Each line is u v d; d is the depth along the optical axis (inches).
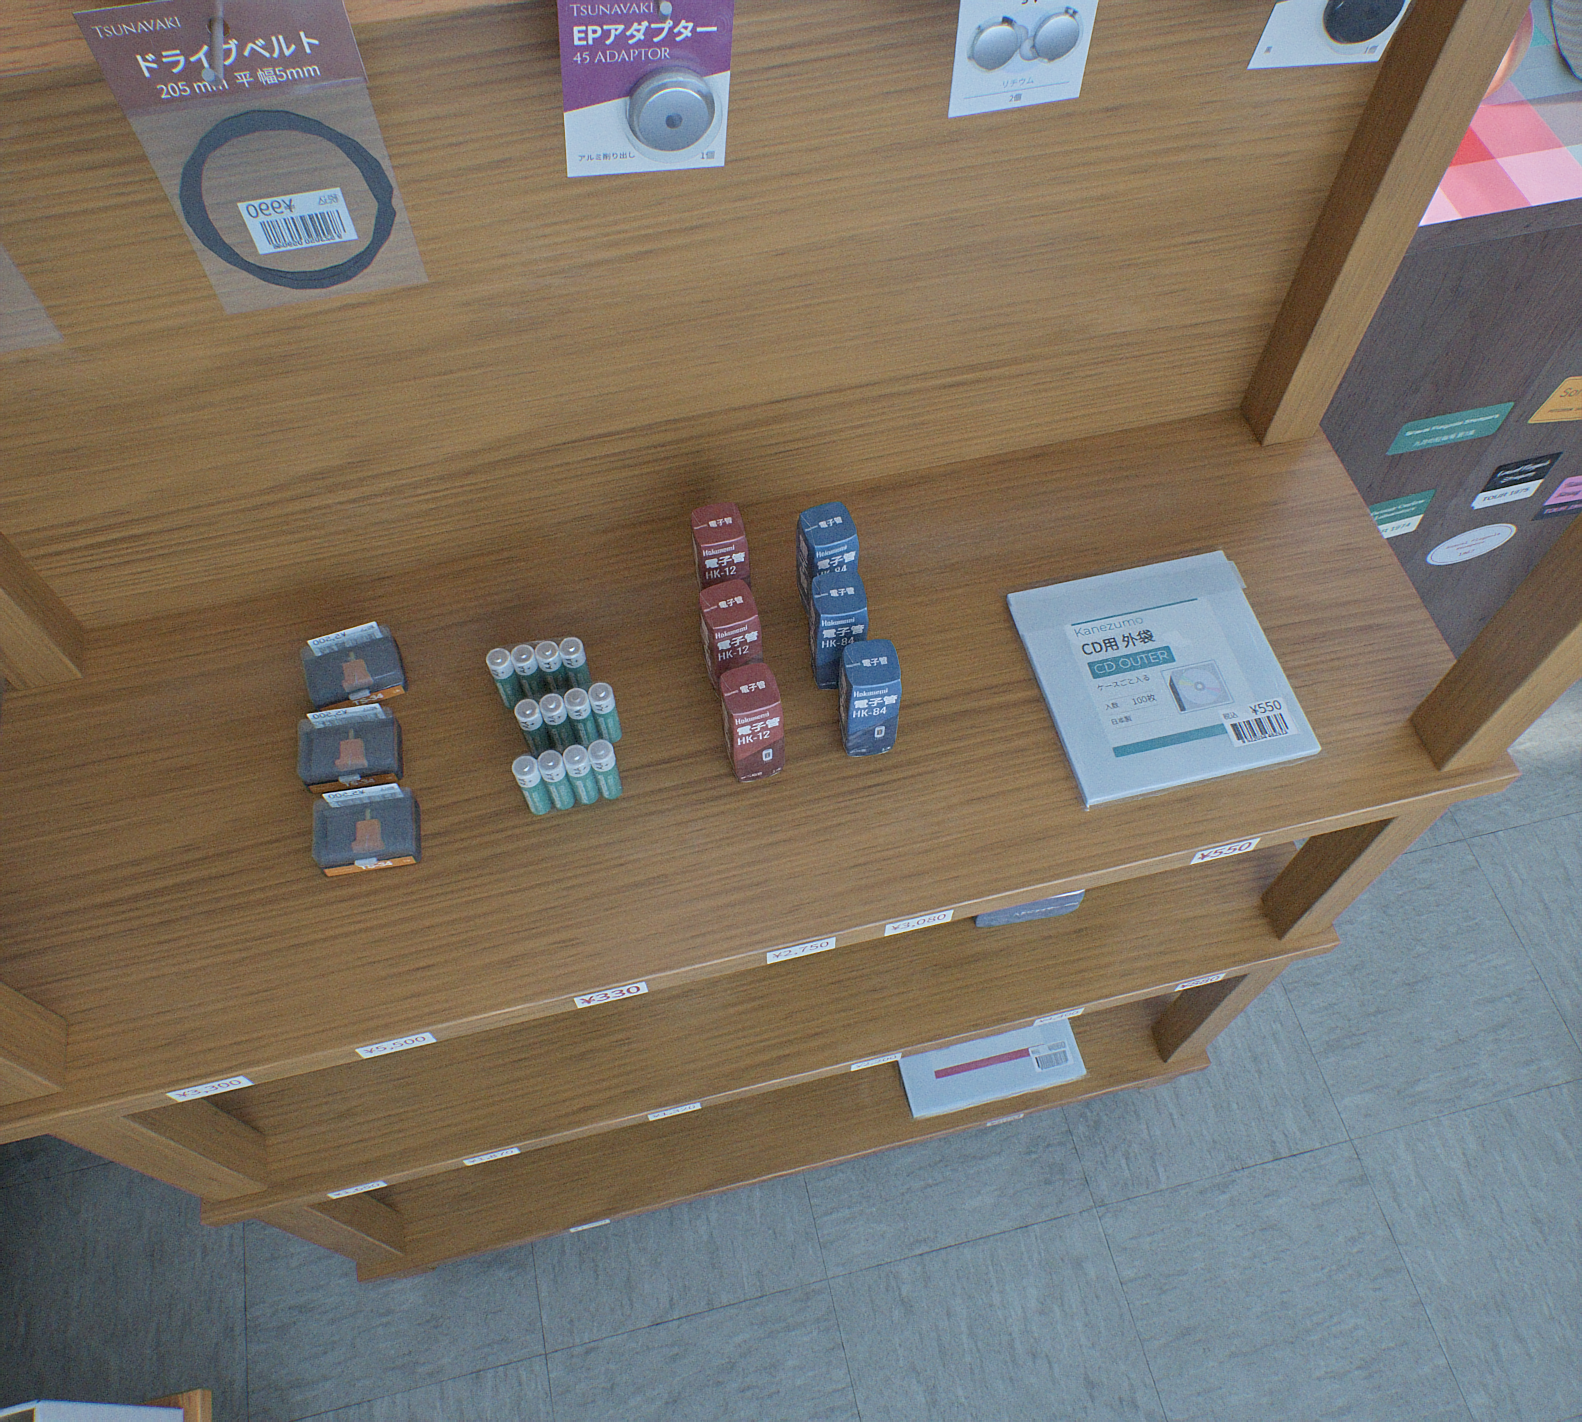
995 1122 53.09
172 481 29.23
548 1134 37.94
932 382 32.47
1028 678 31.94
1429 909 62.16
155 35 18.47
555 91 23.44
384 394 28.54
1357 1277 54.03
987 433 34.71
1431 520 49.00
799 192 26.60
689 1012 39.75
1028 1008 39.79
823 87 24.67
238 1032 27.57
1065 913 41.15
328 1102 38.41
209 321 25.84
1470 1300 53.58
